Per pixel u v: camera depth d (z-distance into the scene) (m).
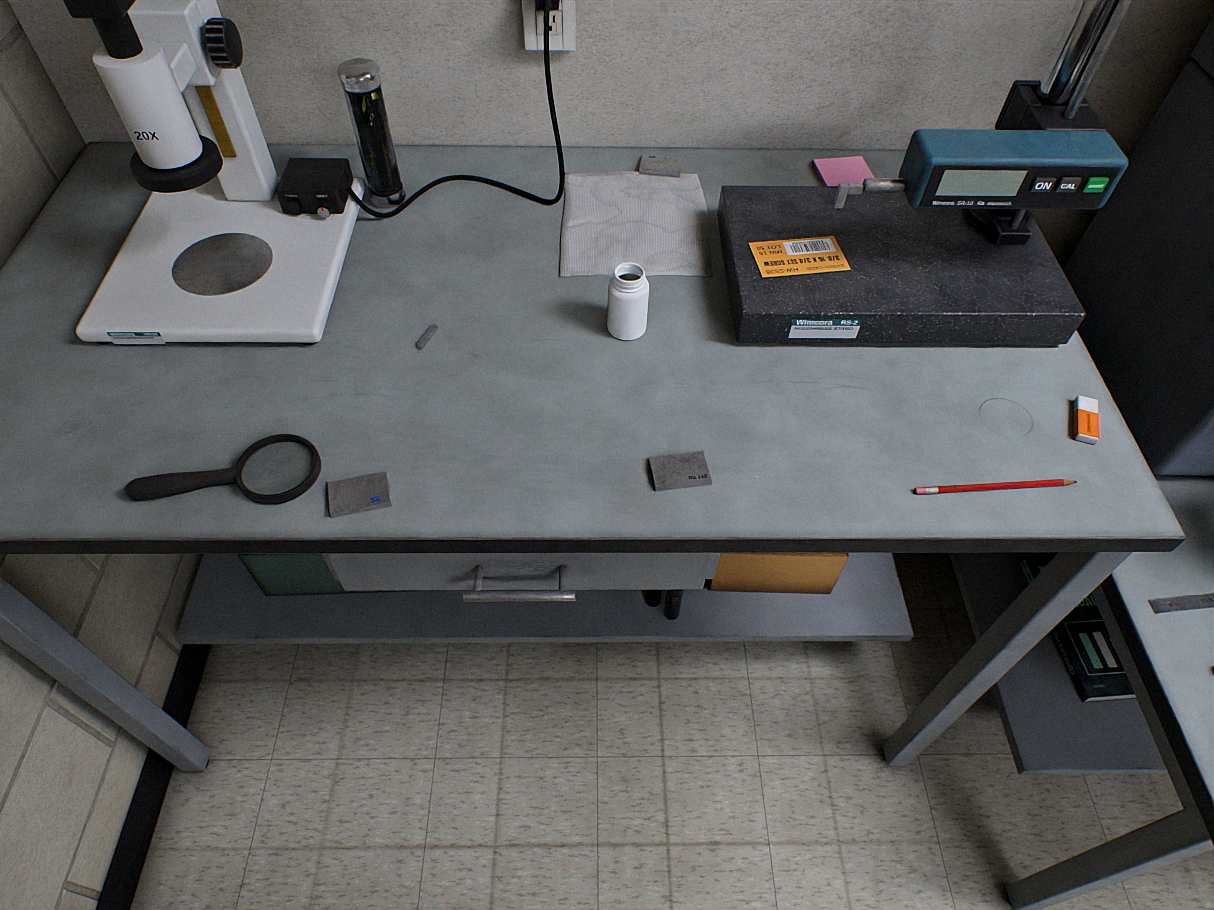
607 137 1.227
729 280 0.999
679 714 1.555
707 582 1.514
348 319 0.975
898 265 0.967
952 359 0.953
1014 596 1.508
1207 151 1.051
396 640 1.443
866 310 0.917
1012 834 1.434
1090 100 1.190
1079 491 0.838
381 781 1.469
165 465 0.836
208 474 0.812
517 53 1.124
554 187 1.149
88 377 0.909
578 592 1.496
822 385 0.923
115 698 1.184
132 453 0.845
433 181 1.140
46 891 1.138
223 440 0.858
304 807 1.439
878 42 1.118
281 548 0.799
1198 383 1.067
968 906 1.363
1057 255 1.419
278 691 1.568
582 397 0.905
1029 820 1.449
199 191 1.078
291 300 0.950
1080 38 0.836
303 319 0.931
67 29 1.090
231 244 1.009
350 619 1.454
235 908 1.341
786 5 1.078
